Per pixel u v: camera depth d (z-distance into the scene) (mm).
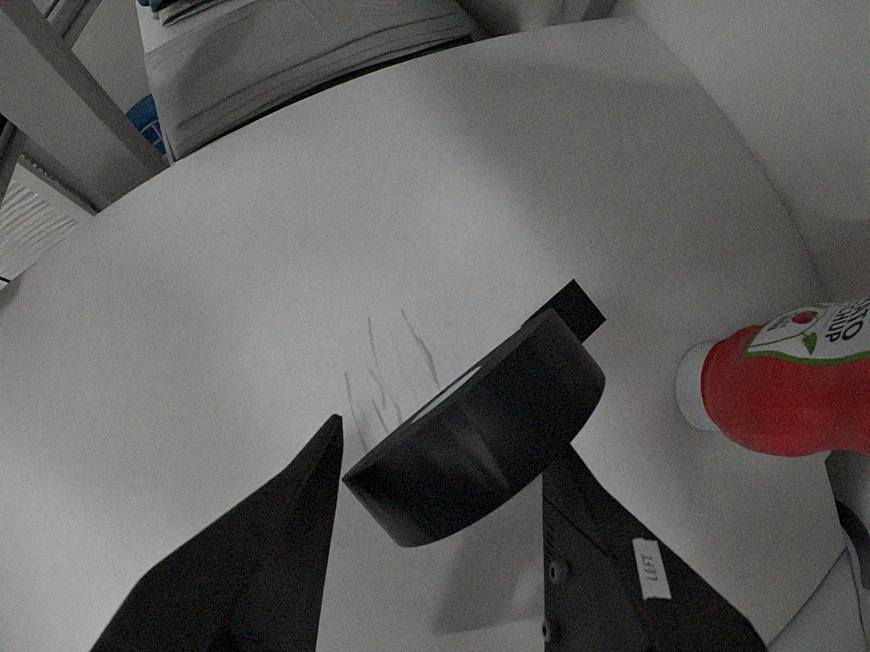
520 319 178
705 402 155
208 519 150
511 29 375
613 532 71
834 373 82
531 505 164
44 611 126
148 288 166
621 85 214
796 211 205
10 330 153
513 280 181
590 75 212
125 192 195
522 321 178
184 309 166
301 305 171
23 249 831
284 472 85
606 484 168
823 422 84
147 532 145
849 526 175
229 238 174
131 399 156
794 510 173
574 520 84
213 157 181
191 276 169
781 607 160
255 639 55
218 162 181
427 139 192
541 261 184
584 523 79
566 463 95
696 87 223
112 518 144
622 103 210
